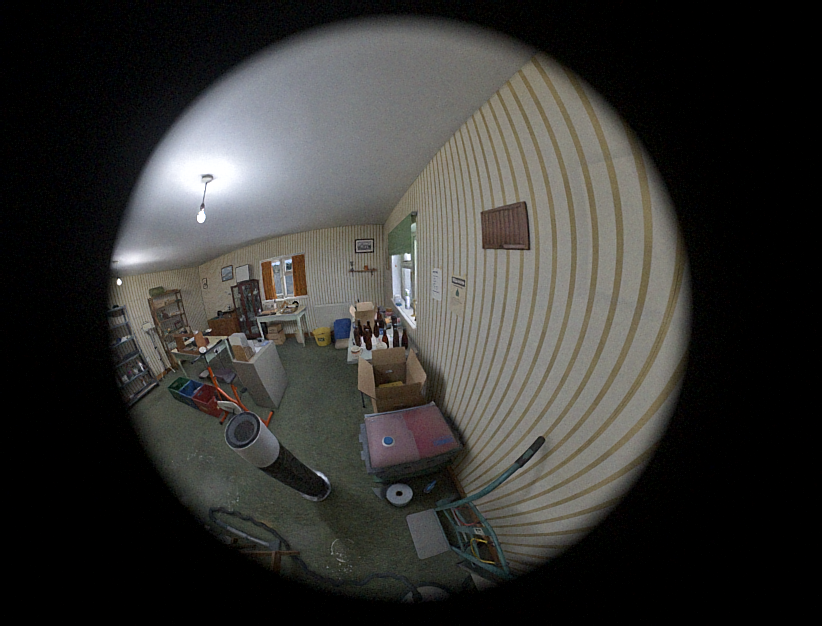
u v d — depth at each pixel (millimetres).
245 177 484
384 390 885
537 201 273
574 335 230
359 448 1097
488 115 238
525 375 398
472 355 727
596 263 151
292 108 182
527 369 393
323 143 516
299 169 713
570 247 217
